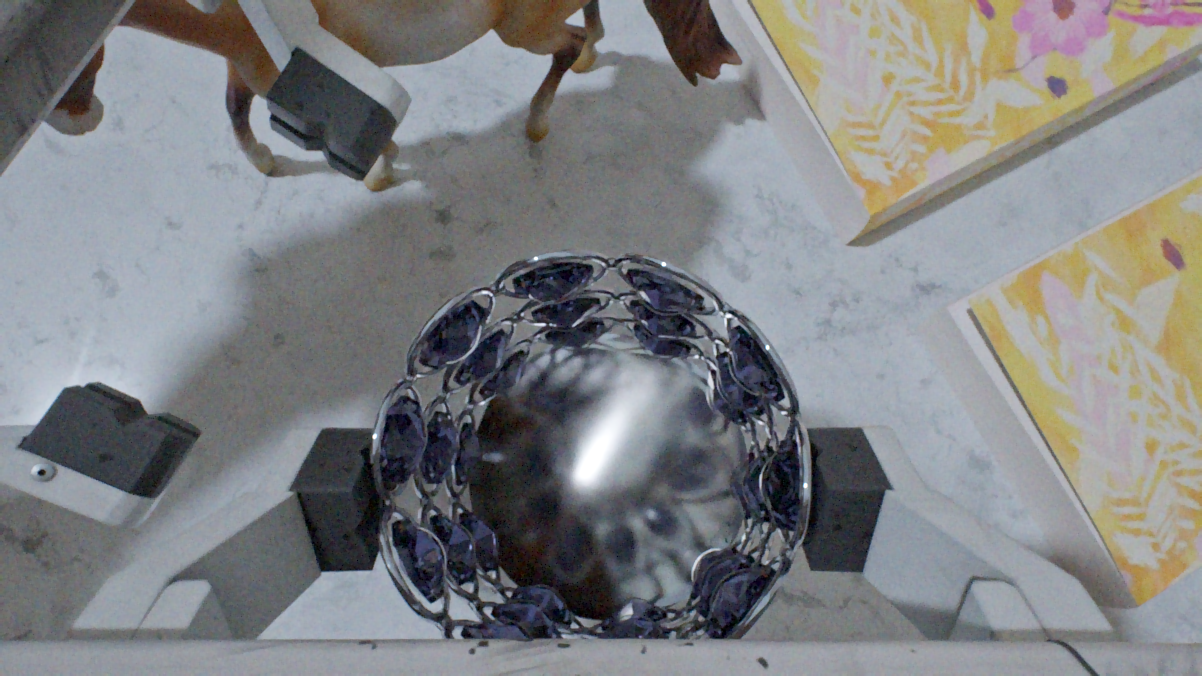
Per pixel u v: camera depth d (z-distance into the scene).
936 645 0.072
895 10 0.298
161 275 0.289
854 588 0.284
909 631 0.282
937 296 0.313
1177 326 0.277
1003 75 0.302
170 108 0.304
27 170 0.294
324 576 0.270
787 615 0.280
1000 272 0.317
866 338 0.306
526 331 0.296
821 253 0.313
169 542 0.094
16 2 0.093
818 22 0.294
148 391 0.279
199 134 0.303
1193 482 0.270
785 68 0.298
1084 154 0.333
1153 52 0.313
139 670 0.070
